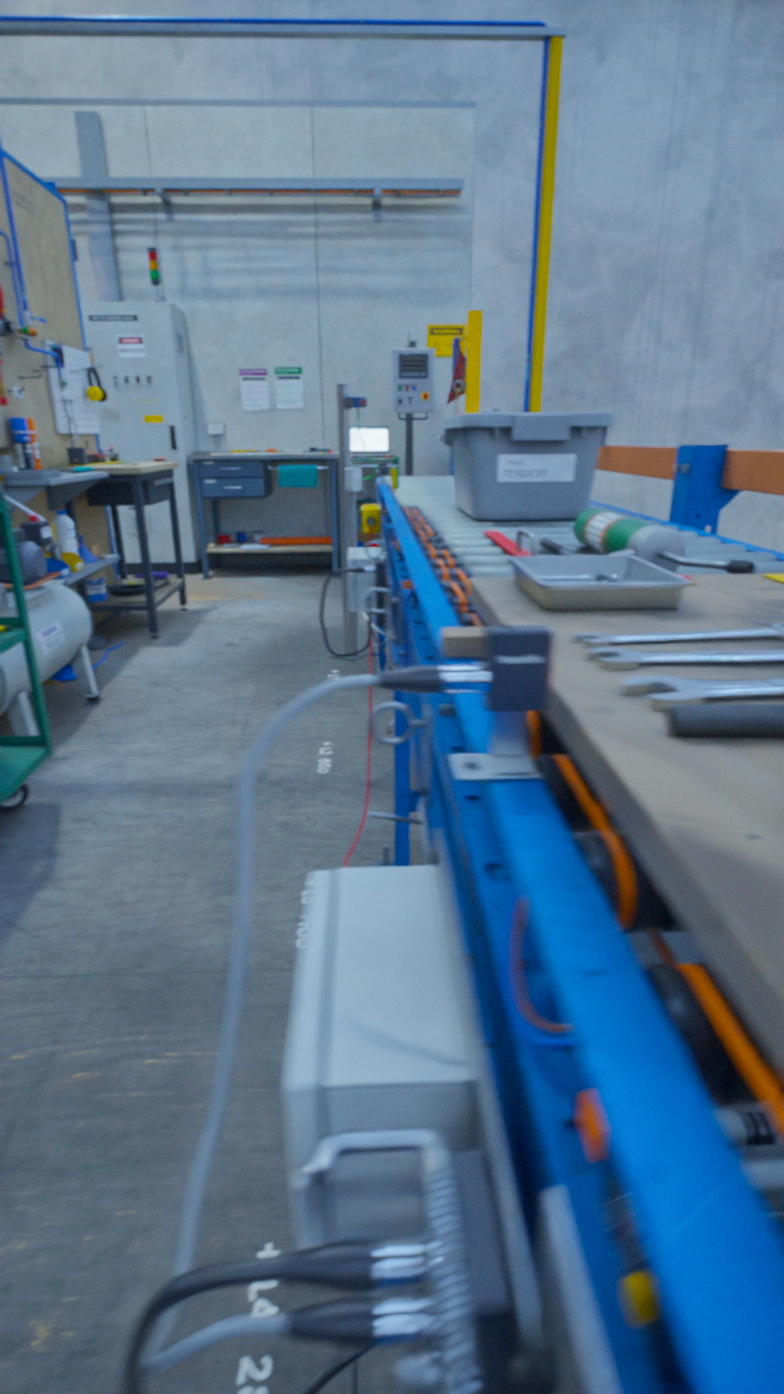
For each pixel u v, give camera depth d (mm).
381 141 5113
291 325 5496
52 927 1598
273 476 5872
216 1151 1093
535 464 1414
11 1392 818
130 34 2344
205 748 2514
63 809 2107
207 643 3802
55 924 1607
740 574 694
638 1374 192
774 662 425
